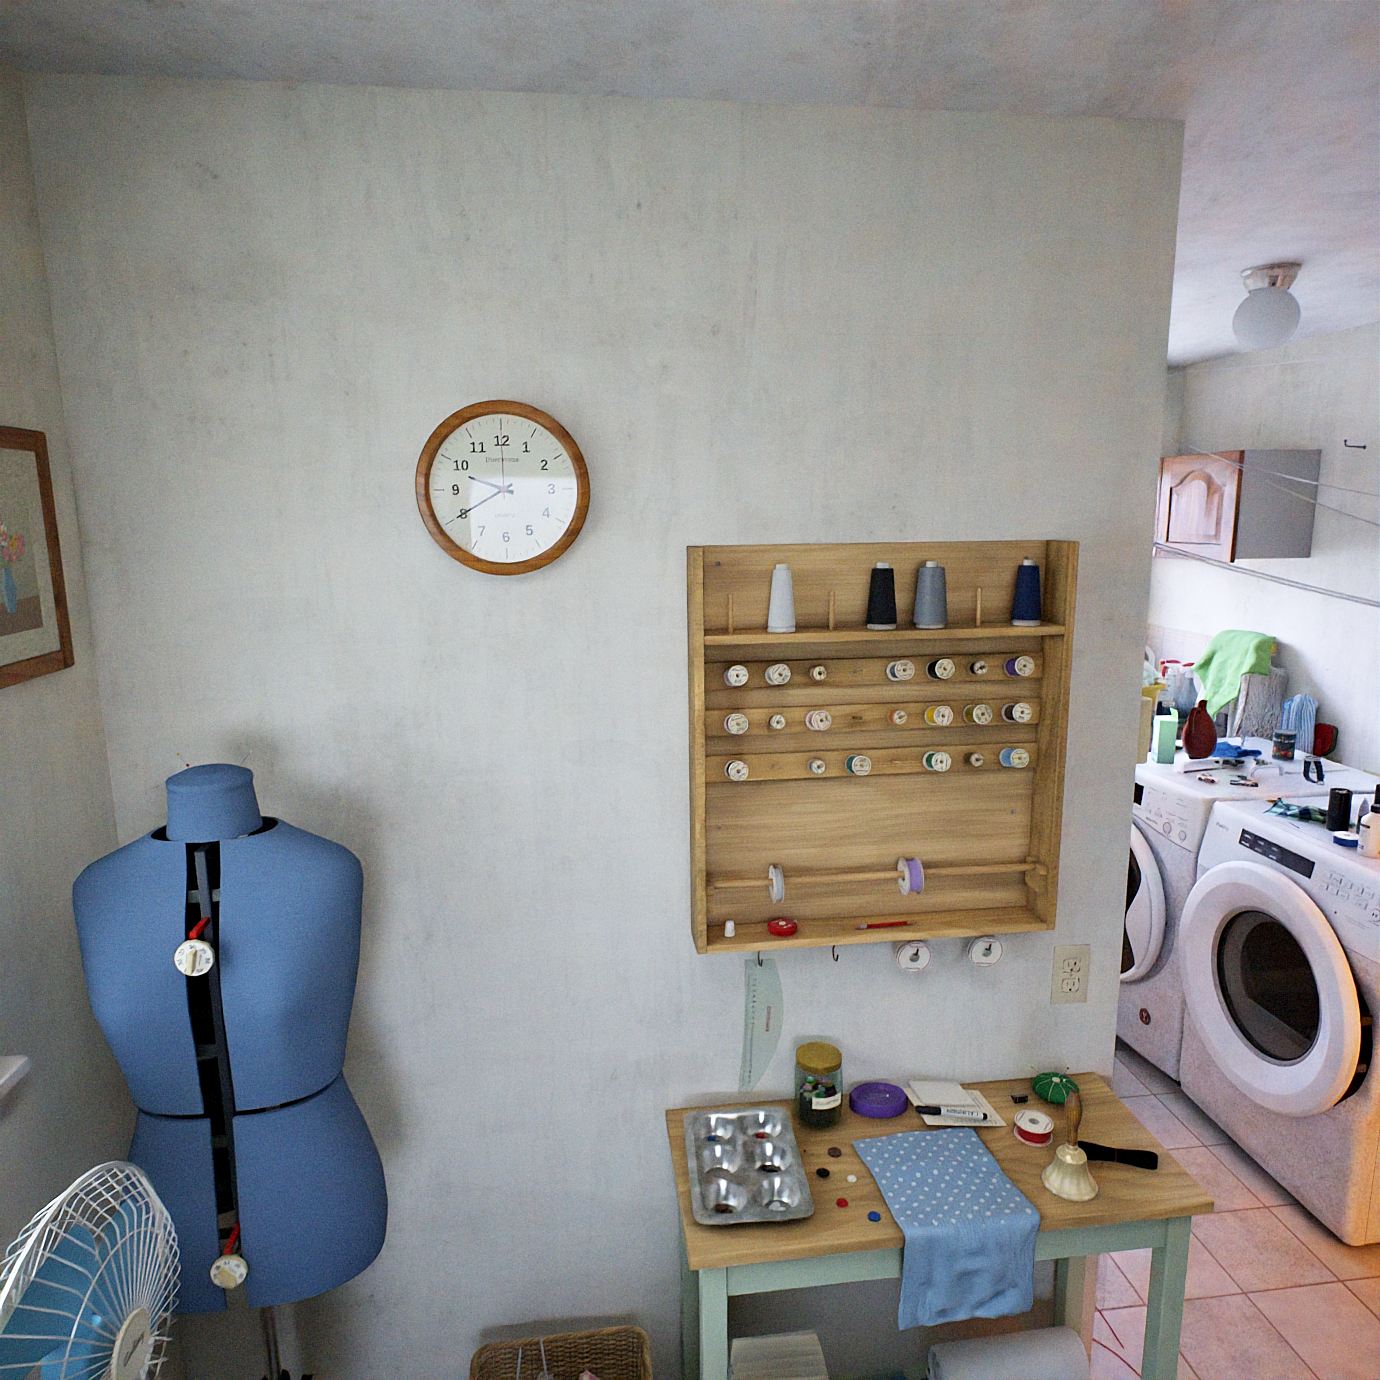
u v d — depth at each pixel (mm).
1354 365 3310
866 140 1450
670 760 1587
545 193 1407
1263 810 2790
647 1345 1676
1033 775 1668
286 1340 1690
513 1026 1637
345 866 1270
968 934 1622
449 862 1571
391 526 1464
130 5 1132
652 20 1180
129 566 1426
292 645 1477
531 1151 1684
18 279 1274
